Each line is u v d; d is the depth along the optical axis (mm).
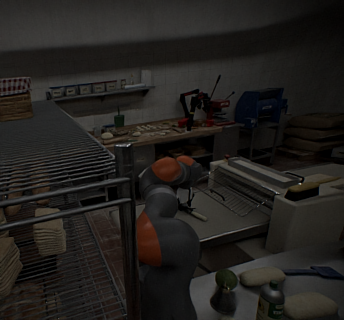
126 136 3746
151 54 3832
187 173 1416
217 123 4113
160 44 3814
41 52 3436
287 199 1399
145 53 3803
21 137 594
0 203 292
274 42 4305
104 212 3584
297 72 4635
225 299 1039
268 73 4487
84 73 3676
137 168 3592
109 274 641
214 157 3919
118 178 323
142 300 1030
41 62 3479
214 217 1640
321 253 1319
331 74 4830
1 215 742
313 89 4859
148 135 3678
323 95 4942
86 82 3727
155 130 3818
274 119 4295
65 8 3329
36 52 3420
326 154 4651
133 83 3814
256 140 4955
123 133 3801
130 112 4070
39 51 3425
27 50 3384
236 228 1516
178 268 883
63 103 3747
